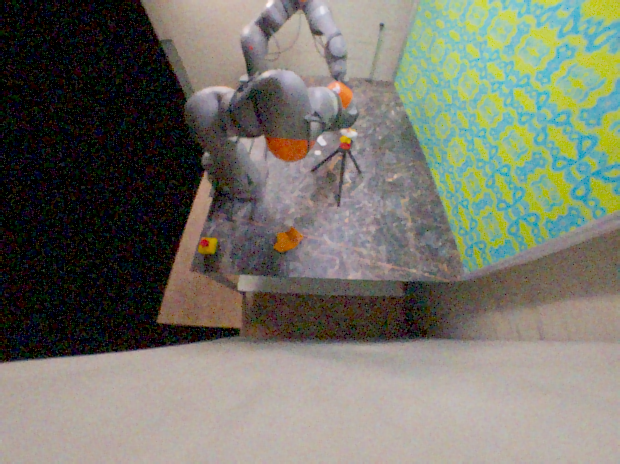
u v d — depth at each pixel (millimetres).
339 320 1426
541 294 555
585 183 387
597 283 403
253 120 518
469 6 713
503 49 588
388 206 980
